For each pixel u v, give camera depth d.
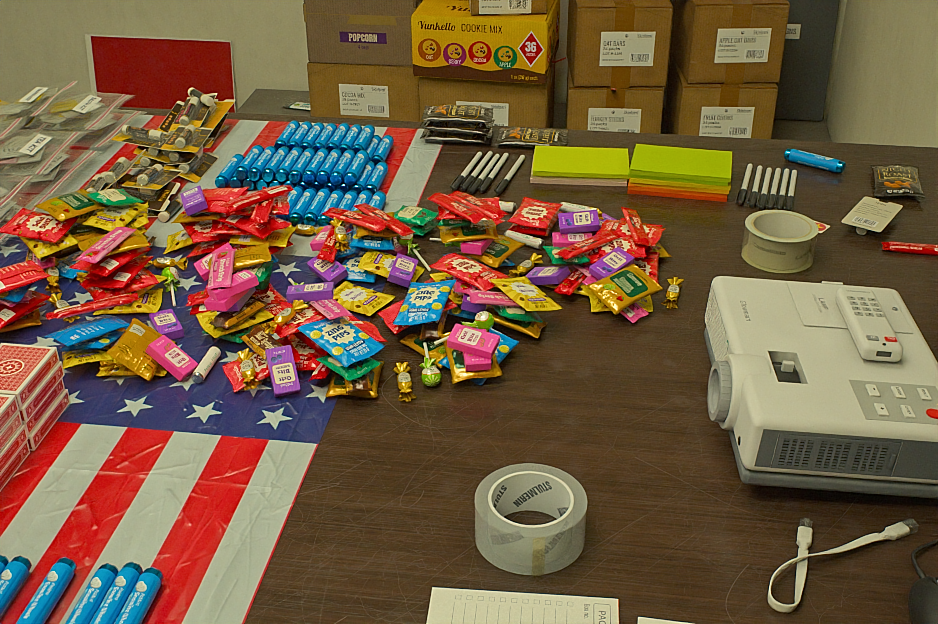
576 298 1.508
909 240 1.644
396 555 1.096
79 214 1.553
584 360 1.382
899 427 1.094
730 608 1.035
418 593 1.053
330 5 2.978
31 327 1.452
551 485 1.125
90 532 1.124
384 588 1.059
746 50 2.901
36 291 1.460
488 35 2.807
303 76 3.491
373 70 3.051
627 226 1.603
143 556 1.095
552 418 1.282
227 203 1.546
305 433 1.260
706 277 1.555
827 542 1.108
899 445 1.096
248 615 1.031
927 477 1.116
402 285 1.517
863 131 2.806
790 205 1.720
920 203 1.748
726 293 1.292
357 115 3.125
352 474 1.200
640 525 1.130
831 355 1.194
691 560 1.088
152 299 1.492
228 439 1.251
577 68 2.901
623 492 1.173
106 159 1.903
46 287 1.521
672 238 1.653
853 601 1.042
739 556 1.092
